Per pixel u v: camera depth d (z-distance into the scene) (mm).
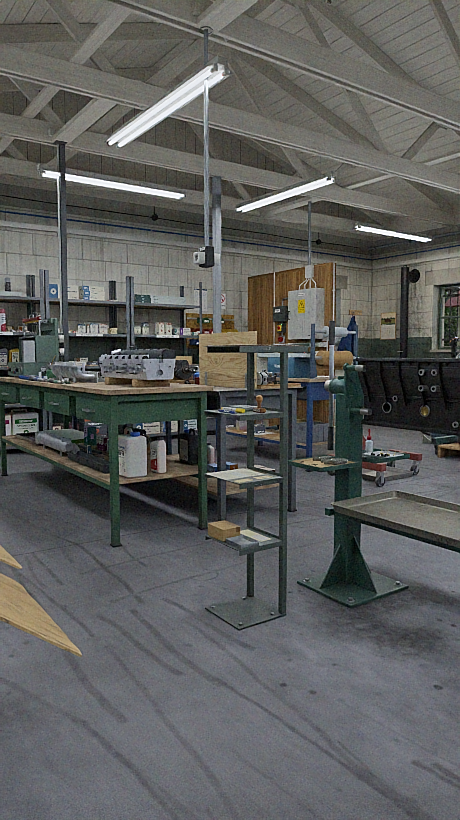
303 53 3898
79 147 5481
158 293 7825
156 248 7760
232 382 3947
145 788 1444
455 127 4991
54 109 6919
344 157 5794
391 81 4400
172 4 3328
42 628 717
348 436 2652
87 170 7203
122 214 7451
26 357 4863
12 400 4868
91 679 1943
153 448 3585
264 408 2321
